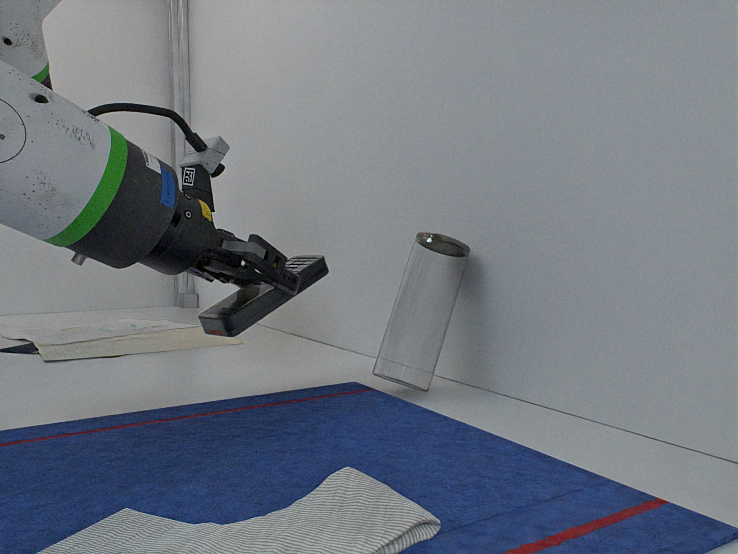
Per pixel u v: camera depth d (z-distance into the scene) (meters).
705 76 0.438
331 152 0.913
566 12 0.539
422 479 0.387
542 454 0.433
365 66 0.824
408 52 0.740
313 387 0.639
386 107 0.784
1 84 0.394
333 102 0.903
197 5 1.450
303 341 0.973
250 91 1.182
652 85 0.472
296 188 1.020
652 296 0.477
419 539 0.305
